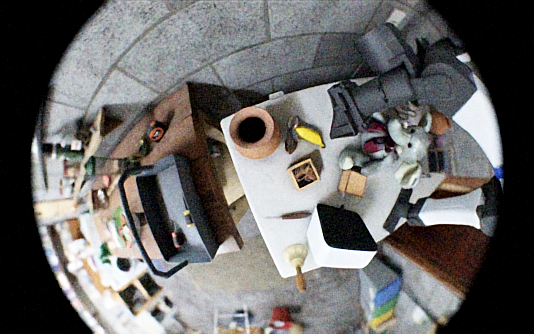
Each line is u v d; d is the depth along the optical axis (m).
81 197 0.447
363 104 0.164
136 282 1.038
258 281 1.245
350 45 0.356
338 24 0.245
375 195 0.343
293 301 1.223
